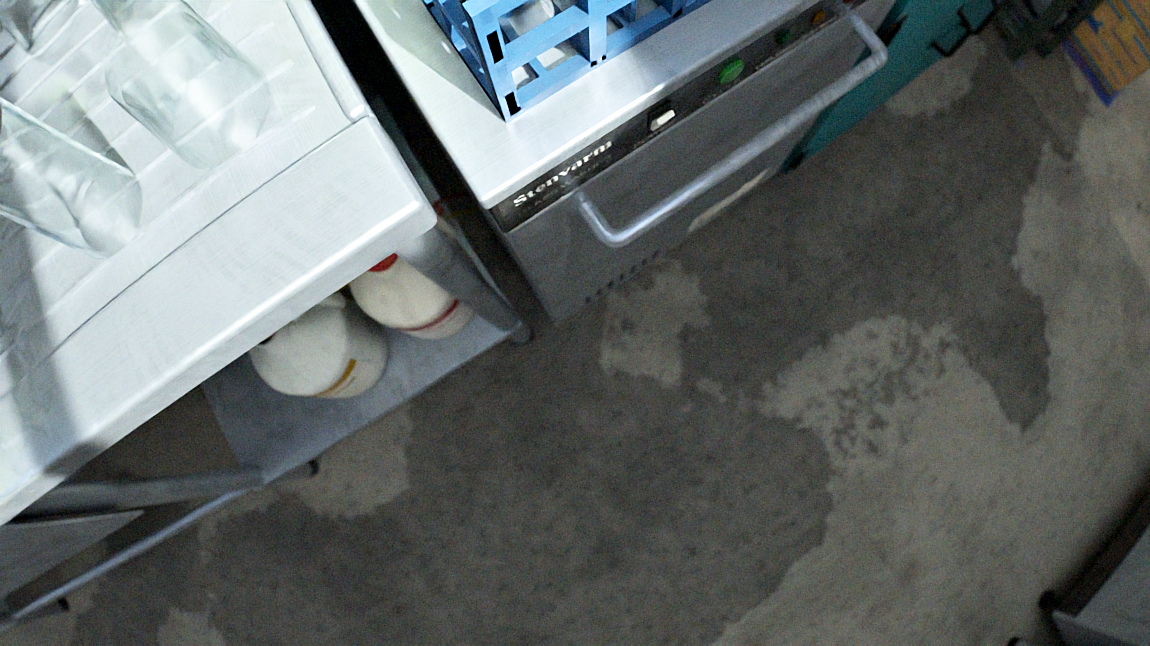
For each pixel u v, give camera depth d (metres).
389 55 0.441
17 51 0.436
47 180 0.395
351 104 0.381
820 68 0.661
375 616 1.077
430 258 0.516
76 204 0.387
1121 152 1.273
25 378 0.343
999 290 1.202
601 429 1.175
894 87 1.180
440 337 0.987
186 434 1.192
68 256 0.376
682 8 0.425
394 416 1.196
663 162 0.599
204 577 1.097
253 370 1.008
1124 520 1.007
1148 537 0.795
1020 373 1.146
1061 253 1.213
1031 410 1.120
